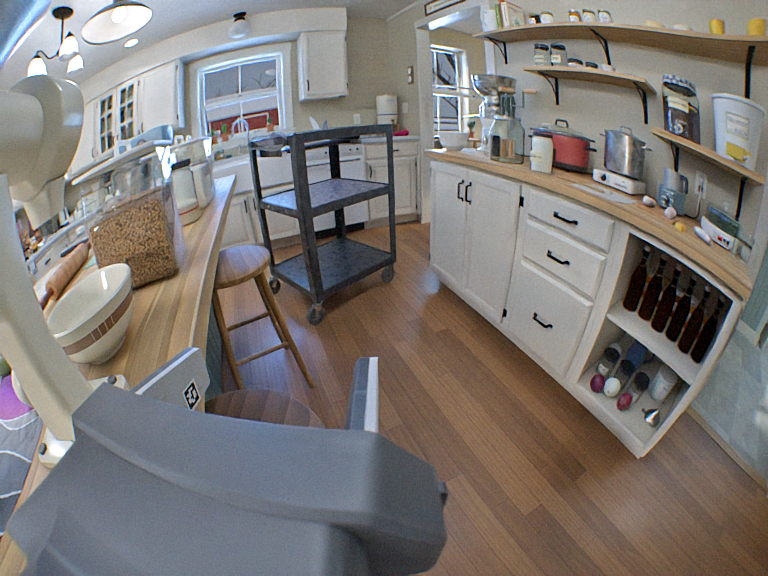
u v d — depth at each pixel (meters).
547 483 0.825
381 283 2.158
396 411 1.227
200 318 0.335
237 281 0.967
